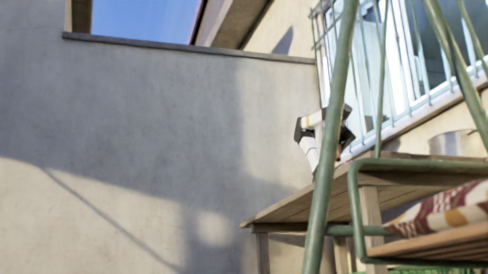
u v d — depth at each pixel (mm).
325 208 1240
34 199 2522
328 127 1324
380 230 1277
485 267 1179
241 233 2804
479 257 1134
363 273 1713
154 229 2662
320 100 3106
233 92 3068
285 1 3895
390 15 2556
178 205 2742
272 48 4121
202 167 2854
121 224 2617
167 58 3000
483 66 1395
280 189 2963
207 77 3044
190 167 2832
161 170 2774
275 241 2852
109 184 2661
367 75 2595
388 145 2481
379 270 1550
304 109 3189
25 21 2797
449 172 1730
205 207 2786
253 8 4348
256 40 4528
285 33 3863
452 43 1554
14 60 2709
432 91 2215
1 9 2775
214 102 3006
